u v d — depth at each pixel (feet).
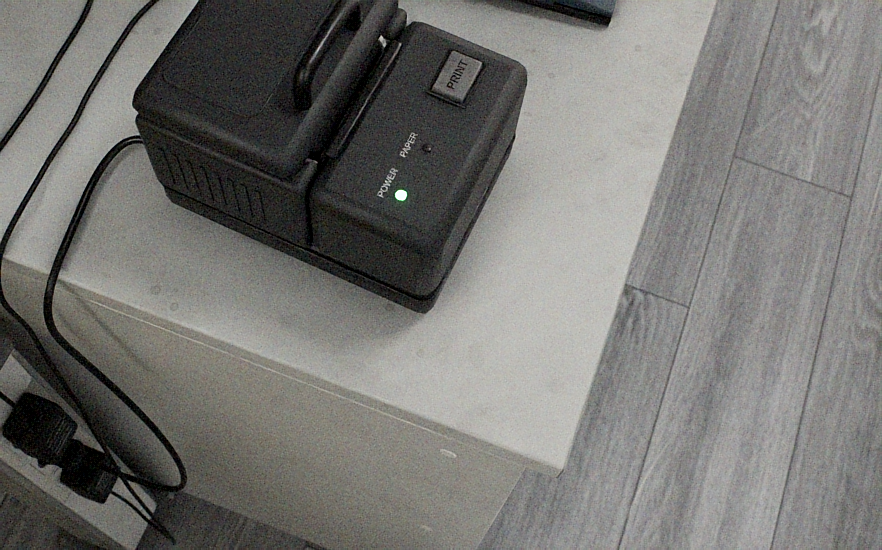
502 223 2.210
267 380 2.208
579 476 4.468
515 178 2.258
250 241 2.152
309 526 3.866
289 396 2.261
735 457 4.551
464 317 2.115
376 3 1.911
